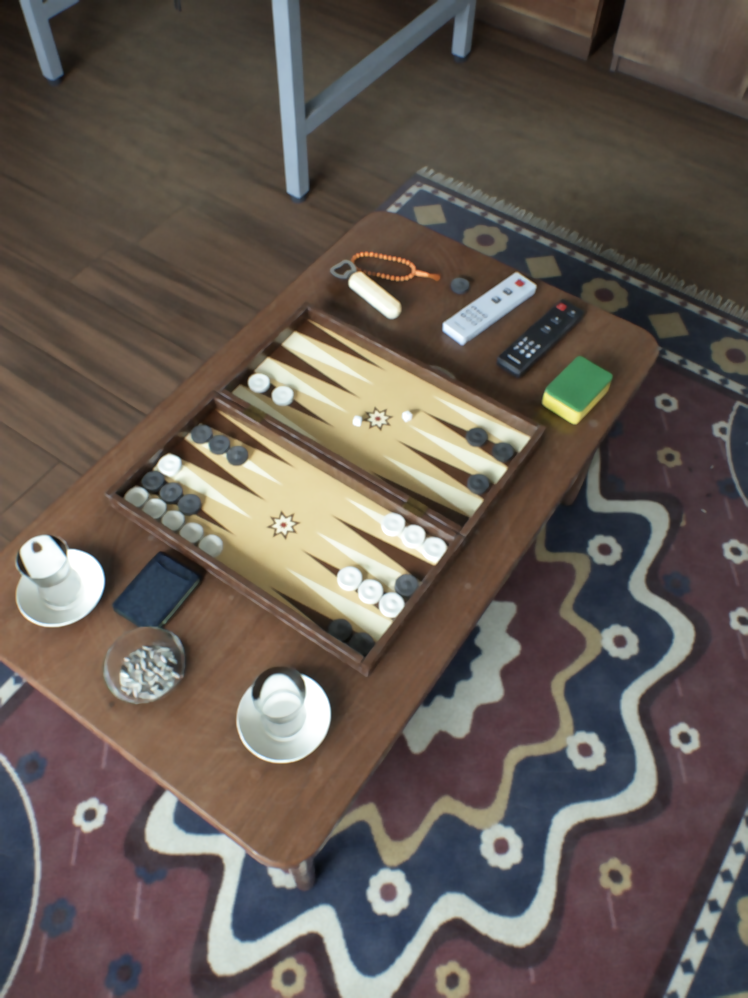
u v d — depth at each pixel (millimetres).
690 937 1339
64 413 1881
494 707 1533
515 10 2669
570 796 1451
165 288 2097
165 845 1395
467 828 1419
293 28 1903
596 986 1300
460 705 1533
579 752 1492
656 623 1629
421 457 1263
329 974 1300
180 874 1372
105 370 1951
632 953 1325
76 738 1486
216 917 1339
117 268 2132
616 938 1336
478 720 1519
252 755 1027
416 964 1310
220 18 2767
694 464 1833
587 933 1339
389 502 1193
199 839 1401
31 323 2025
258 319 1416
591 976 1307
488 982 1299
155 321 2037
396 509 1195
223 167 2356
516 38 2741
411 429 1291
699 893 1373
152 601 1116
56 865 1375
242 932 1329
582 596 1657
